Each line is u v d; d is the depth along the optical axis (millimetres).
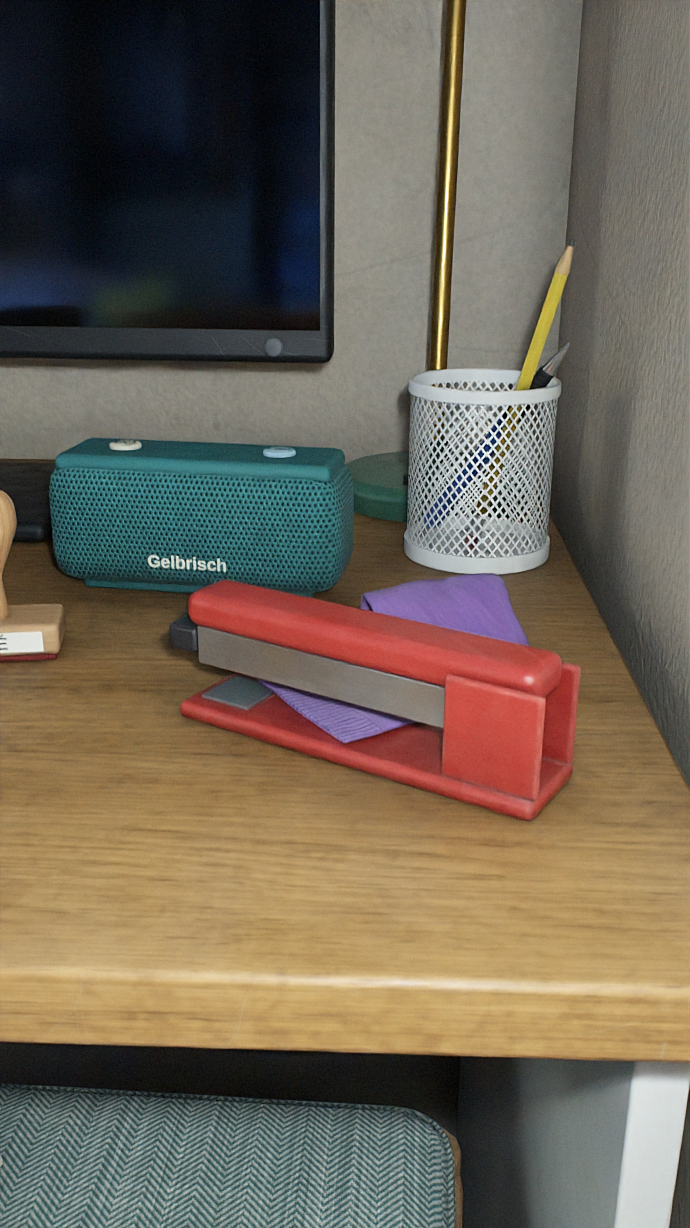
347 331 841
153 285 667
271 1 611
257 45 619
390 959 300
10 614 495
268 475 539
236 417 867
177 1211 562
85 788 385
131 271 665
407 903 324
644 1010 292
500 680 362
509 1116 656
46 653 488
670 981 293
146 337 678
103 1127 614
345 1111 629
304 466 537
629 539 586
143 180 647
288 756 408
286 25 614
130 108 634
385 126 792
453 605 495
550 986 292
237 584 434
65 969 296
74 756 407
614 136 645
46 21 622
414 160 799
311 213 647
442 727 383
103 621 536
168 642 511
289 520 539
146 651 501
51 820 366
